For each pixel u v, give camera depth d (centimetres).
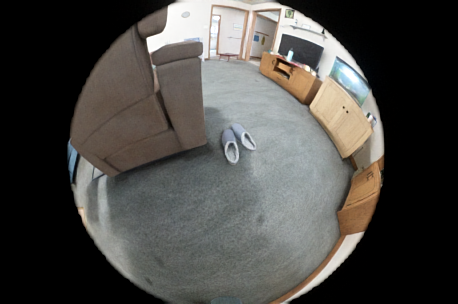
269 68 153.0
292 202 57.1
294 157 75.3
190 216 50.2
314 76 82.0
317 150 82.7
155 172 60.5
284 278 25.9
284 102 120.2
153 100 26.0
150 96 24.2
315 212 52.2
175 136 51.1
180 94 32.2
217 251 40.9
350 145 65.0
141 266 22.4
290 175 67.1
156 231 41.6
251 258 38.8
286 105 116.6
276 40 120.1
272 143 80.1
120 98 16.9
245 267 35.3
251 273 32.4
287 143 82.0
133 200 47.9
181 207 52.1
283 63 132.0
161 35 103.4
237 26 195.3
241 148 75.1
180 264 32.8
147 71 17.7
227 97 108.5
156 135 44.8
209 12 81.5
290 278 24.5
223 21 165.5
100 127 17.9
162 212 48.6
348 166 77.7
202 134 55.8
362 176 39.5
